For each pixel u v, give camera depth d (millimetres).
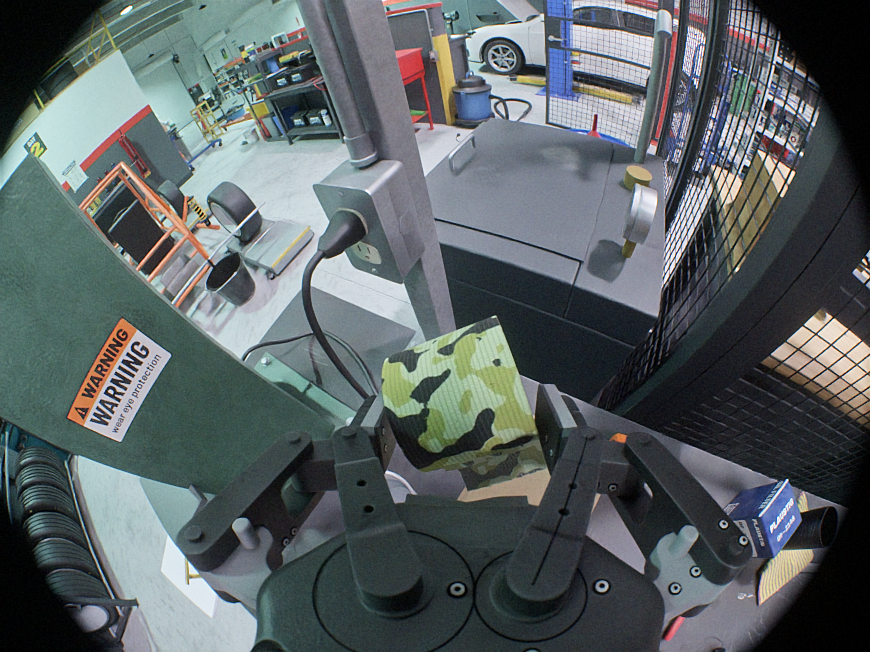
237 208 1896
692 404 526
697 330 425
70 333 121
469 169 749
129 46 5261
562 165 707
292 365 582
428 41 2145
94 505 1279
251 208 1983
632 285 494
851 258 116
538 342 734
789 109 770
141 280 170
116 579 951
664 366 544
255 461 82
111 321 152
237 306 2002
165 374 207
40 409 99
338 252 248
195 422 246
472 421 106
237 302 1942
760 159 409
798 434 452
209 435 266
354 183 232
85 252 120
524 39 3146
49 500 850
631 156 713
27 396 88
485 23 4911
